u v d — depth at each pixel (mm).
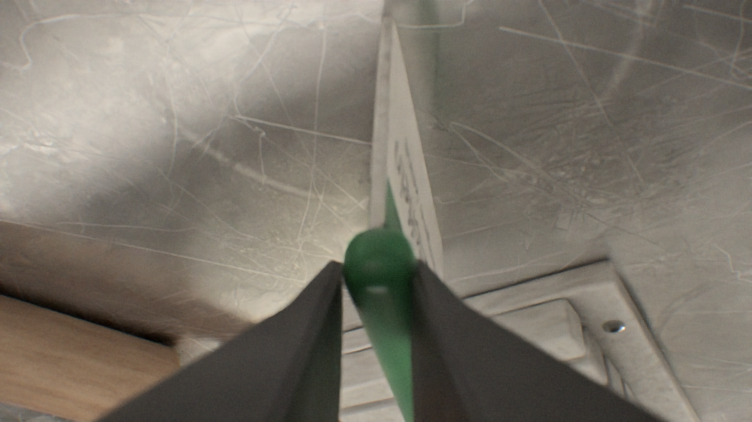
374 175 126
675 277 245
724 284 247
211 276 259
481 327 87
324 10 162
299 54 173
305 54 172
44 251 251
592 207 216
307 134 195
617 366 279
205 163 207
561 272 244
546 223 223
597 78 174
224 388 70
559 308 235
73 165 211
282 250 243
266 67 176
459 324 88
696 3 155
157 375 281
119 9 164
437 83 178
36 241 246
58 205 228
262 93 184
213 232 236
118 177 215
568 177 205
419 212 174
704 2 155
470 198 215
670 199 211
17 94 188
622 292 238
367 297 114
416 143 184
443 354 80
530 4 158
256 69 177
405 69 175
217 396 68
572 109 183
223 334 297
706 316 266
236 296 270
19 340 257
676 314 266
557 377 72
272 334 85
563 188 209
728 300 256
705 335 278
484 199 215
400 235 115
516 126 189
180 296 272
